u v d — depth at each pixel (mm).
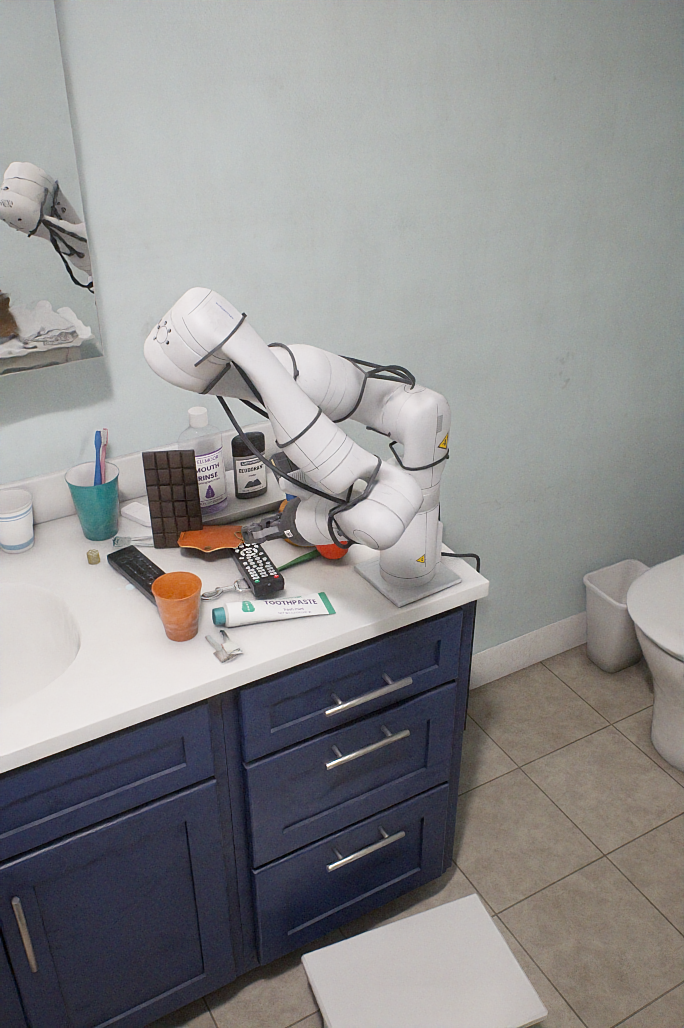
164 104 1529
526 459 2333
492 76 1803
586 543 2606
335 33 1616
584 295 2180
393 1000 1652
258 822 1589
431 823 1848
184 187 1607
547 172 1970
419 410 1385
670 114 2063
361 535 1186
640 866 2127
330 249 1799
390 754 1695
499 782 2338
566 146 1964
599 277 2178
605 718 2527
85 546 1672
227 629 1473
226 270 1713
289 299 1804
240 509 1773
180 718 1396
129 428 1760
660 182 2138
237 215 1676
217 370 1124
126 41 1459
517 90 1844
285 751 1550
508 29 1775
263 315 1792
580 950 1952
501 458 2288
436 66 1736
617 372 2354
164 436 1804
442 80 1755
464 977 1688
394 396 1415
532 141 1916
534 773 2362
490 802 2284
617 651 2616
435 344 2029
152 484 1617
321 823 1675
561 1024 1820
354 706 1577
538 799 2292
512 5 1757
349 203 1775
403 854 1861
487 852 2160
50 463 1713
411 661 1608
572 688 2627
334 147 1709
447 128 1806
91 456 1747
